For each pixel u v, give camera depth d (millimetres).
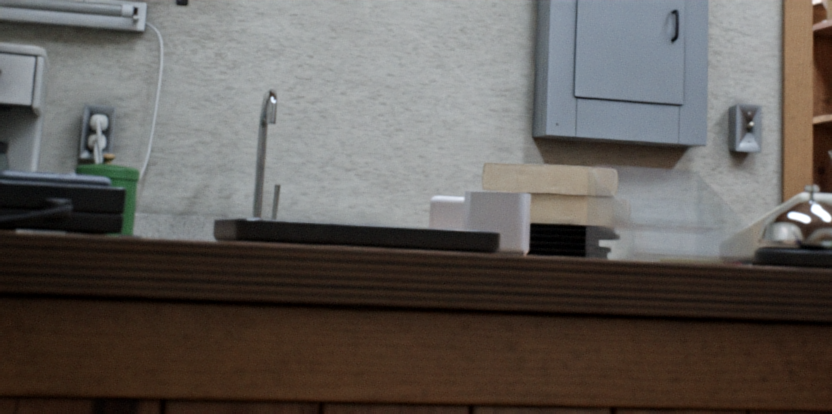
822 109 5409
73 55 2717
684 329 955
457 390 907
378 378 896
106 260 844
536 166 1389
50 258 836
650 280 932
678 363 950
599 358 936
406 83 2881
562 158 2942
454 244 963
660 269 935
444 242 961
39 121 2535
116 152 2708
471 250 968
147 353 861
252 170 2770
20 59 2377
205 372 869
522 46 2961
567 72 2877
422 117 2878
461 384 909
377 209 2822
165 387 861
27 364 843
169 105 2749
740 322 967
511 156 2914
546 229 1368
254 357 878
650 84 2914
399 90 2875
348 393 889
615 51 2905
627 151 2983
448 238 962
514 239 1090
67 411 851
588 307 918
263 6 2831
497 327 921
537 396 921
